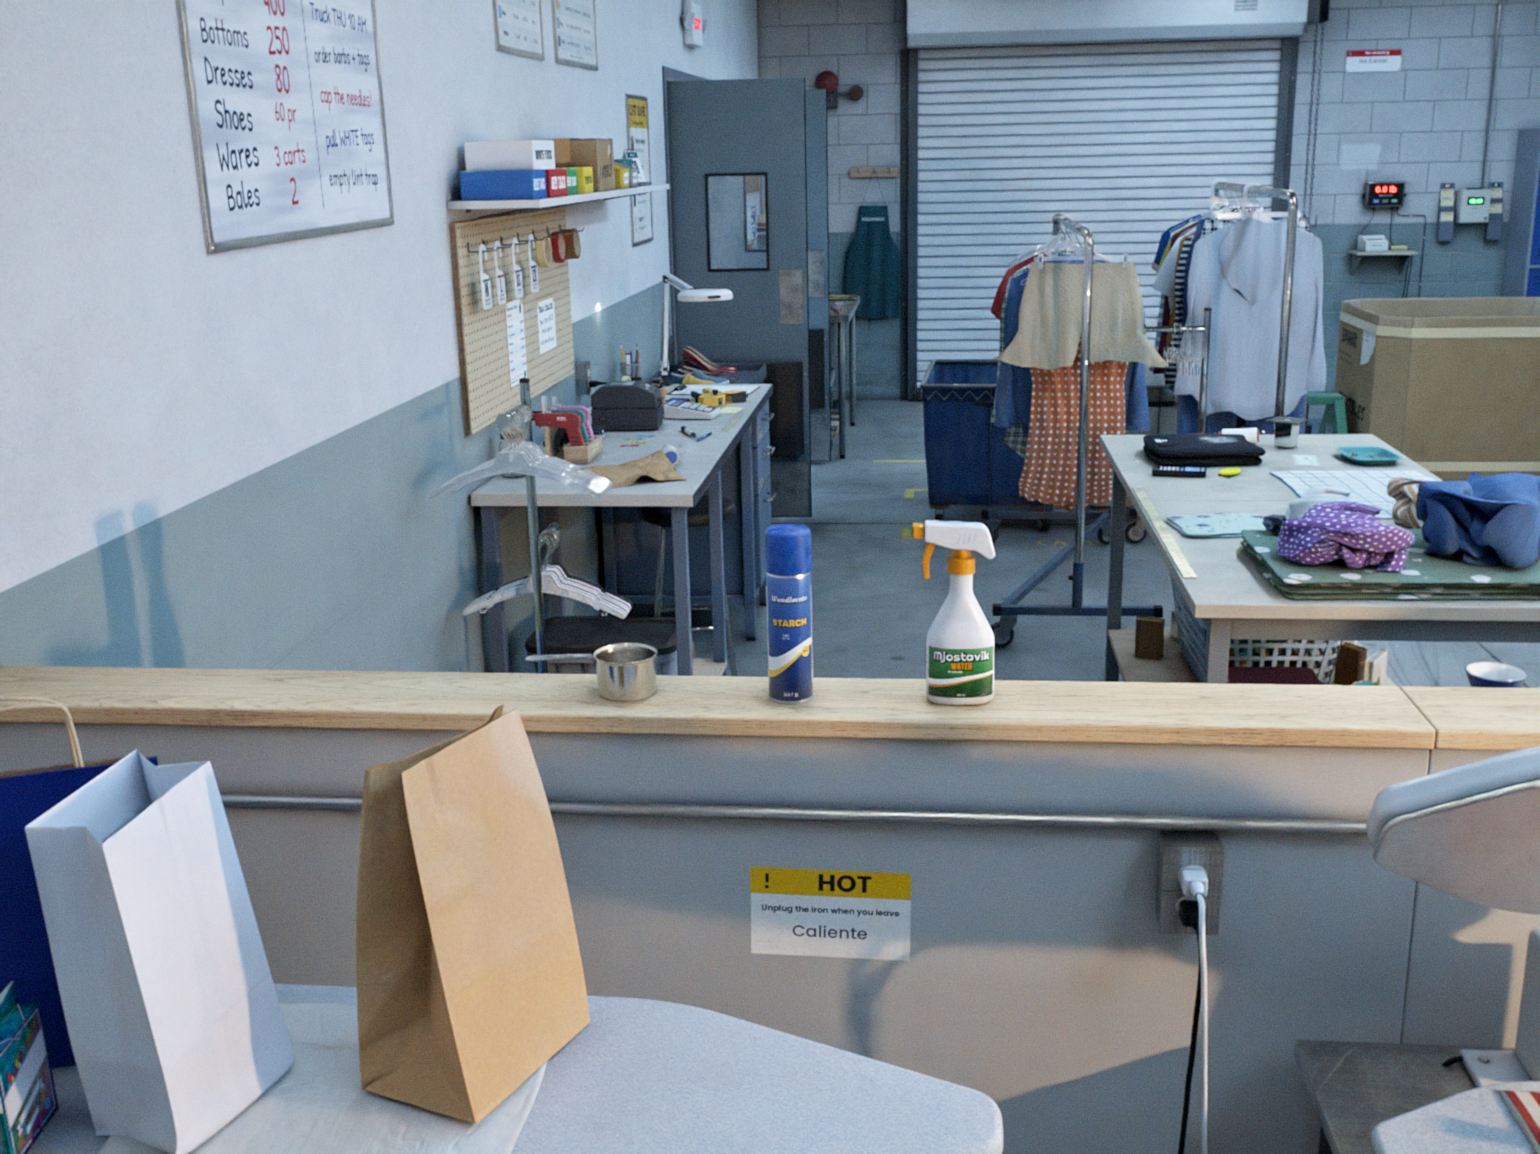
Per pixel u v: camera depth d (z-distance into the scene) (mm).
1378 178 10460
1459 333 7369
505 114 4480
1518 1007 1829
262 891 1967
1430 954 1822
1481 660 5340
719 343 7377
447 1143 1430
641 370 6556
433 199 3848
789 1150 1410
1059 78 10465
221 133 2698
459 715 1855
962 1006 1906
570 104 5267
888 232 10843
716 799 1866
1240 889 1825
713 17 8567
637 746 1858
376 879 1446
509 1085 1490
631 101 6281
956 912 1872
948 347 11019
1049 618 5924
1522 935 1804
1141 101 10436
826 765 1838
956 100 10560
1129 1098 1916
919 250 10858
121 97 2378
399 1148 1425
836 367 10766
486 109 4292
